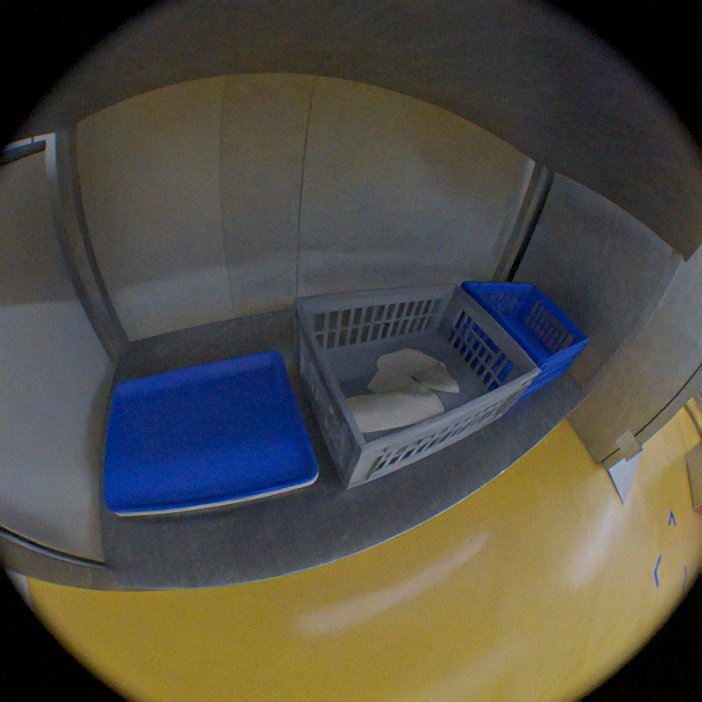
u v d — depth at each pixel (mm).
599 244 585
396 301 547
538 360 444
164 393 430
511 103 210
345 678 248
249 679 201
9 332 123
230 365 490
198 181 415
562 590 370
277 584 421
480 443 486
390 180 600
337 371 556
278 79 299
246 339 599
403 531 353
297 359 547
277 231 602
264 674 225
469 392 565
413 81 265
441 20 63
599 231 564
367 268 805
